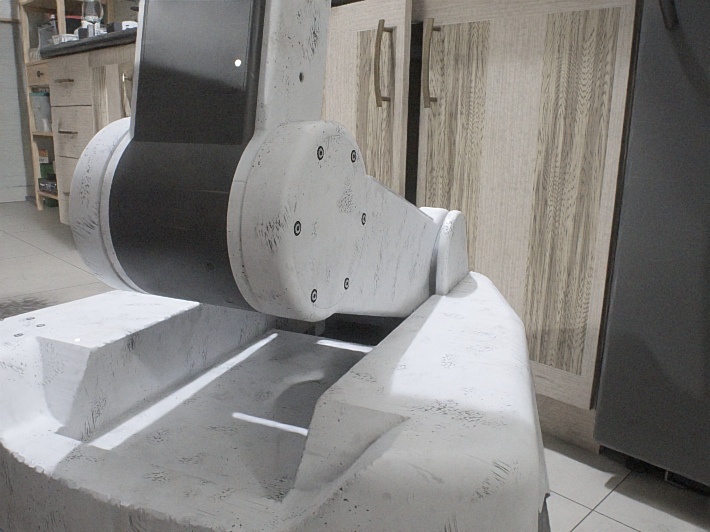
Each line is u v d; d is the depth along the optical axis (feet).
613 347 3.085
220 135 1.446
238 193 1.368
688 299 2.792
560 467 3.449
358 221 1.701
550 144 3.298
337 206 1.560
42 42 11.166
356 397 1.486
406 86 3.798
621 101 2.995
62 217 8.817
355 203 1.667
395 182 3.945
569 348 3.397
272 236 1.334
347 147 1.577
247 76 1.415
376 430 1.404
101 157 1.547
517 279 3.572
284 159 1.355
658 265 2.867
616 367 3.089
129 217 1.487
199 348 2.229
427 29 3.638
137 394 1.943
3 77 12.858
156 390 2.026
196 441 1.756
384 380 1.586
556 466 3.459
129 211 1.485
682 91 2.678
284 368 2.287
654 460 3.014
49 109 13.637
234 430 1.824
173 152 1.477
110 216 1.511
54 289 6.730
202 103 1.464
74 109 7.921
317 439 1.440
